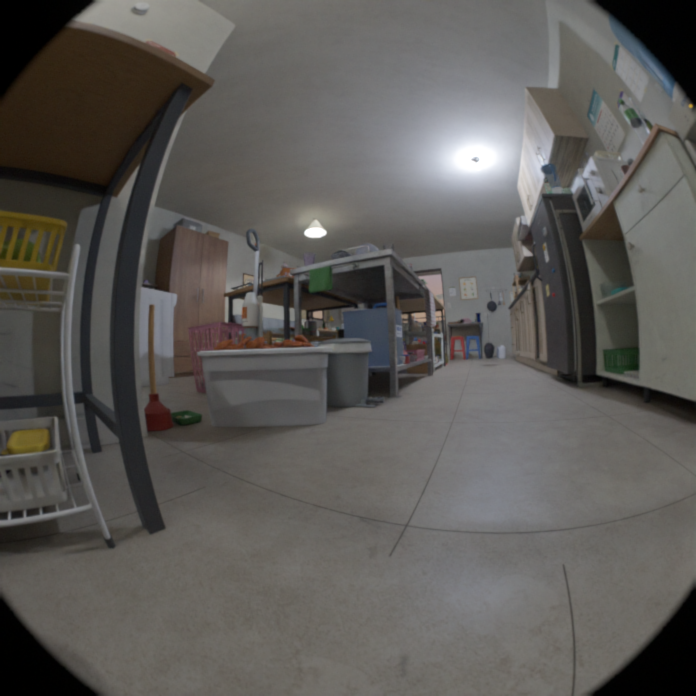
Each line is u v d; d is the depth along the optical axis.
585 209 0.928
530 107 1.182
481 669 0.075
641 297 0.557
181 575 0.195
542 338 1.885
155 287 3.054
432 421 0.905
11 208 0.214
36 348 0.371
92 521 0.224
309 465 0.584
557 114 0.983
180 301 2.970
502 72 1.083
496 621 0.126
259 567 0.242
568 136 0.989
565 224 1.141
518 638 0.094
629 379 0.677
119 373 0.262
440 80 1.373
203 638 0.114
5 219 0.091
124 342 0.271
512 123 1.681
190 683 0.054
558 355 1.361
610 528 0.171
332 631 0.150
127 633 0.076
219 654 0.100
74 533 0.175
